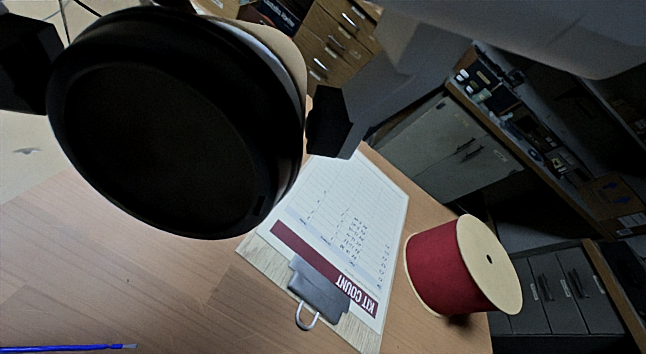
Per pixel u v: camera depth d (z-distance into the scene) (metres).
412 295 0.386
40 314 0.178
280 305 0.271
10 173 0.207
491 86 1.488
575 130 1.899
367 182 0.465
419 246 0.404
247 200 0.064
